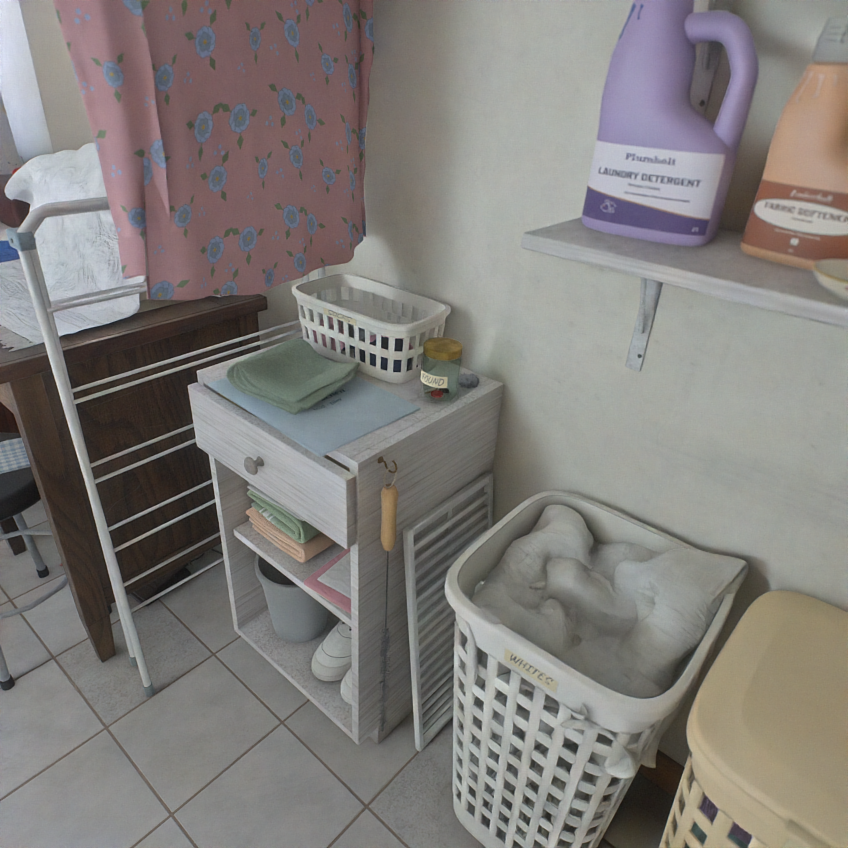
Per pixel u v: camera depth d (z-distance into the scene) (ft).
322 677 4.243
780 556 2.991
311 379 3.392
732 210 2.602
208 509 4.866
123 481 4.203
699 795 2.357
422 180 3.603
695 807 2.397
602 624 3.051
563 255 2.303
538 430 3.691
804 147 2.004
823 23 2.203
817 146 1.981
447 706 4.281
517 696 2.810
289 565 3.941
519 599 3.189
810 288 1.926
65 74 5.699
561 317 3.319
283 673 4.368
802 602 2.805
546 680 2.628
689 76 2.208
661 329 2.982
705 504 3.153
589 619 3.088
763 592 3.114
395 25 3.356
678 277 2.058
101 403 3.882
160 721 4.253
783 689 2.385
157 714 4.296
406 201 3.736
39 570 5.293
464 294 3.696
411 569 3.480
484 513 4.013
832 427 2.643
